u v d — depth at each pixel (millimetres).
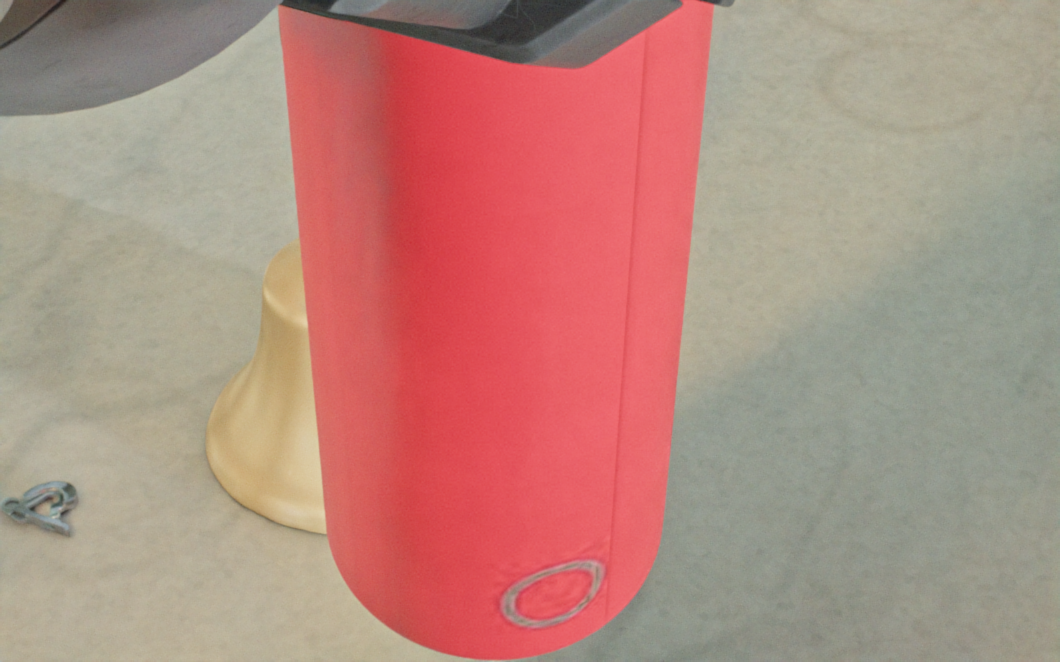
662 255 440
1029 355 688
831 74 805
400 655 600
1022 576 618
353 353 455
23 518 639
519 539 484
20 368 692
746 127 781
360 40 386
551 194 406
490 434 457
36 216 750
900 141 773
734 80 803
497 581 496
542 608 506
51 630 610
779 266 723
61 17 214
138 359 694
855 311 705
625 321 444
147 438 667
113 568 627
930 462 653
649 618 609
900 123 781
